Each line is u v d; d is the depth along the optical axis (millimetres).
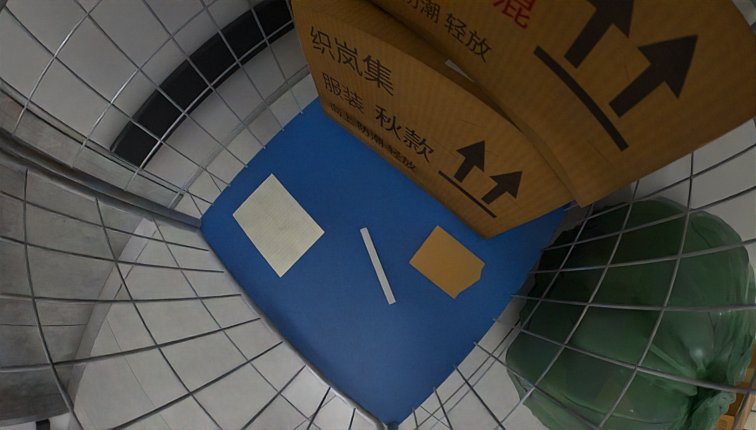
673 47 57
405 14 226
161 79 388
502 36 156
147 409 504
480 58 192
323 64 361
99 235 502
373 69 290
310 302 461
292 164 523
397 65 254
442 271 472
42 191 245
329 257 480
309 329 449
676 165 345
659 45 64
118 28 219
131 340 565
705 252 110
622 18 73
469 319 455
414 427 545
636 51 79
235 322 604
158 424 494
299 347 441
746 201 180
